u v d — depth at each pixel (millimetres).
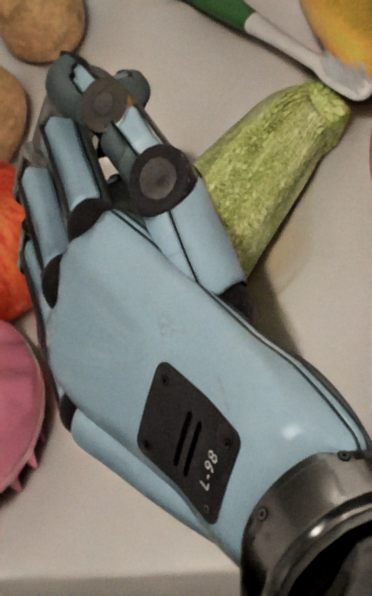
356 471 440
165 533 641
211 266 486
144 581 640
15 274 689
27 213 544
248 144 675
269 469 455
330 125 699
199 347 471
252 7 785
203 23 791
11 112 761
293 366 465
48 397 697
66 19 782
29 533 663
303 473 444
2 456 644
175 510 503
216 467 467
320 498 434
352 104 729
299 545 432
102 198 509
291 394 458
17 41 789
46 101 542
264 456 455
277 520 437
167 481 494
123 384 492
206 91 765
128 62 794
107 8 820
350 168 710
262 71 759
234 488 464
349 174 708
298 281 686
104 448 518
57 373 515
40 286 546
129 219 498
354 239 688
